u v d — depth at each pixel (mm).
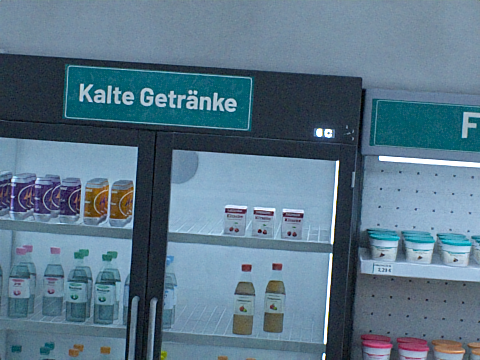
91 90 4064
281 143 4046
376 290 4617
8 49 4740
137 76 4053
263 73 4033
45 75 4069
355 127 4027
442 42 4656
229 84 4040
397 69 4670
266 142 4048
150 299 4095
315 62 4684
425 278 4605
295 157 4046
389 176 4592
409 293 4611
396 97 4075
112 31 4716
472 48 4652
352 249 4620
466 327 4607
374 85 4677
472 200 4581
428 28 4656
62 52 4730
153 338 4064
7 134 4090
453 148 4074
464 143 4071
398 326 4620
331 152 4039
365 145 4088
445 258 4275
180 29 4703
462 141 4071
